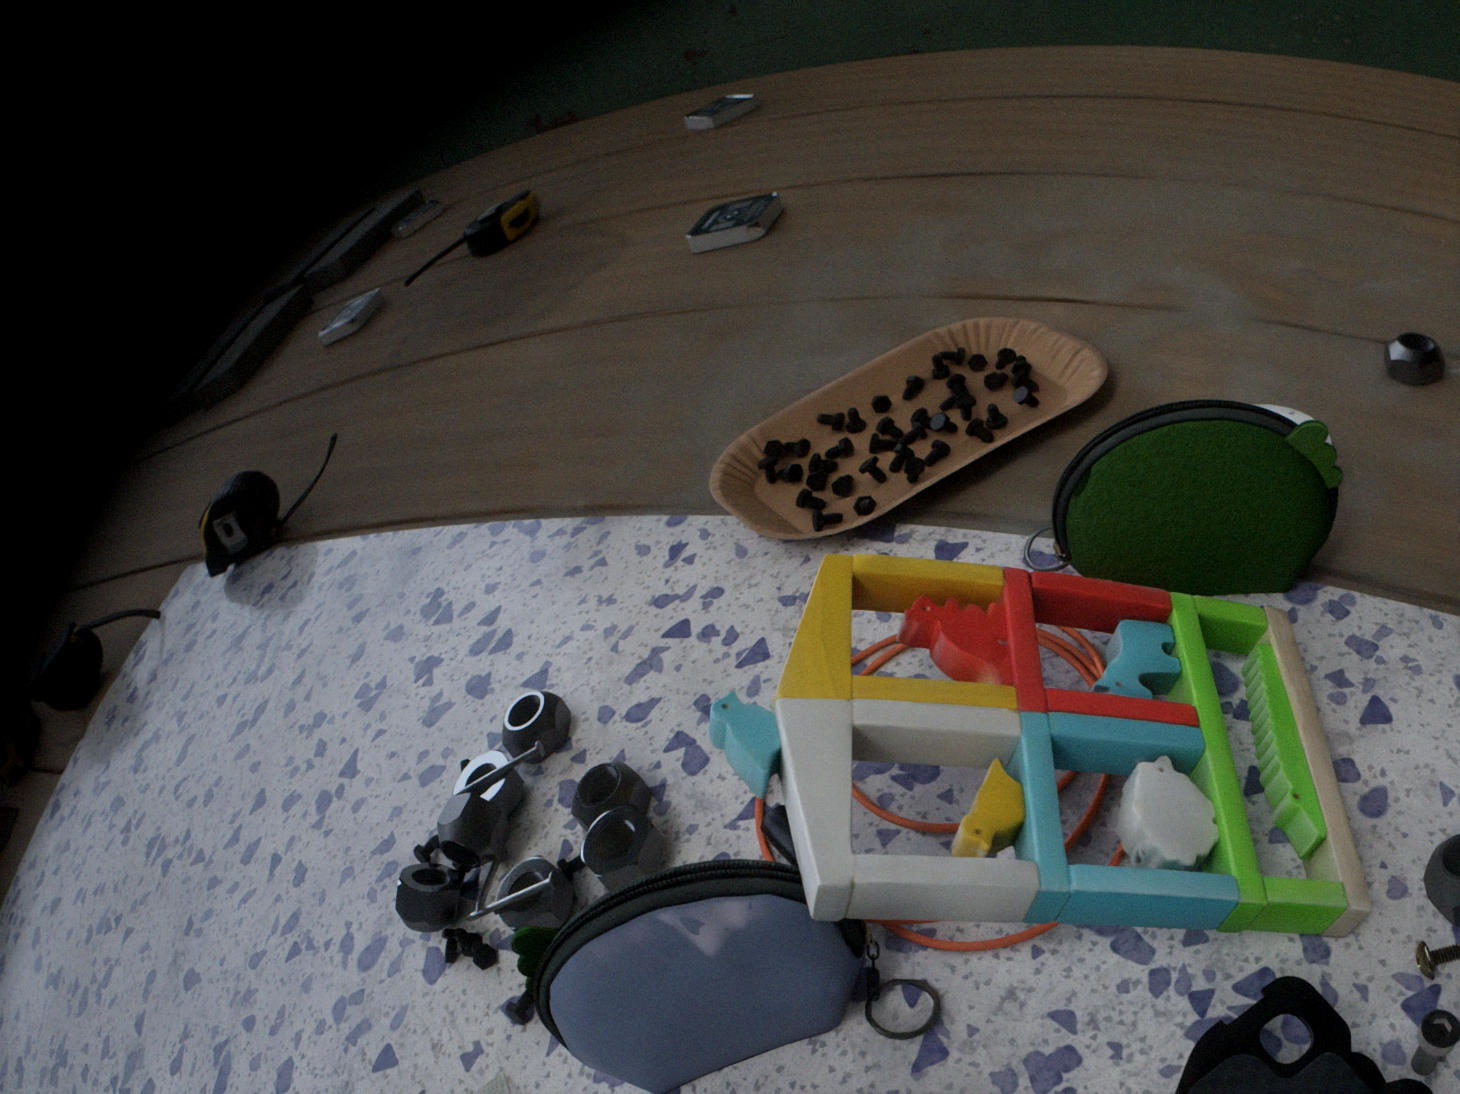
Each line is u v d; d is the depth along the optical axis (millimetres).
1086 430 500
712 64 781
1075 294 551
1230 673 441
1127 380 516
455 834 388
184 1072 394
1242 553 427
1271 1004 362
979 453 471
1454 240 582
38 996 415
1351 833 393
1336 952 399
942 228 594
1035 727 360
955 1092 384
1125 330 534
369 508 531
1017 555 466
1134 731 374
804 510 483
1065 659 442
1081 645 447
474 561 492
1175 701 405
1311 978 396
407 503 526
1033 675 367
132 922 427
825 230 605
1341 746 428
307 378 638
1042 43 772
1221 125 659
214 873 432
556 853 421
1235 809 377
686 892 307
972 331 519
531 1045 393
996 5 719
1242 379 515
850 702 337
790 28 739
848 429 502
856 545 473
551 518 502
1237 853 369
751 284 581
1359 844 413
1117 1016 392
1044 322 540
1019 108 687
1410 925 402
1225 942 401
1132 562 426
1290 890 372
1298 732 405
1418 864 411
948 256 576
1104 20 734
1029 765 353
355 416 586
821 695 333
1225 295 547
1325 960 398
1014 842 359
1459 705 435
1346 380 515
